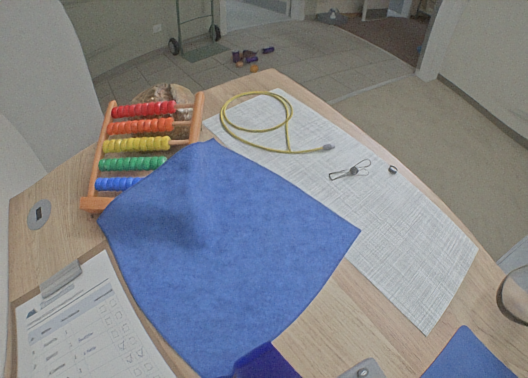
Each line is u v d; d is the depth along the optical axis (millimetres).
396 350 308
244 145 515
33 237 382
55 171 478
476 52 1783
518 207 1381
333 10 2824
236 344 317
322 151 512
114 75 2157
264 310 345
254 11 3208
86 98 721
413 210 441
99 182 404
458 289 354
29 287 326
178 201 387
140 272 366
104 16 1660
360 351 312
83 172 475
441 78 2275
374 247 400
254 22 2870
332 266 382
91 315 316
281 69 2110
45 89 589
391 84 2096
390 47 2681
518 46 1549
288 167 486
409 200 453
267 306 348
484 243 1222
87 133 815
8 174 472
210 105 590
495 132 1890
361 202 447
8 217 404
